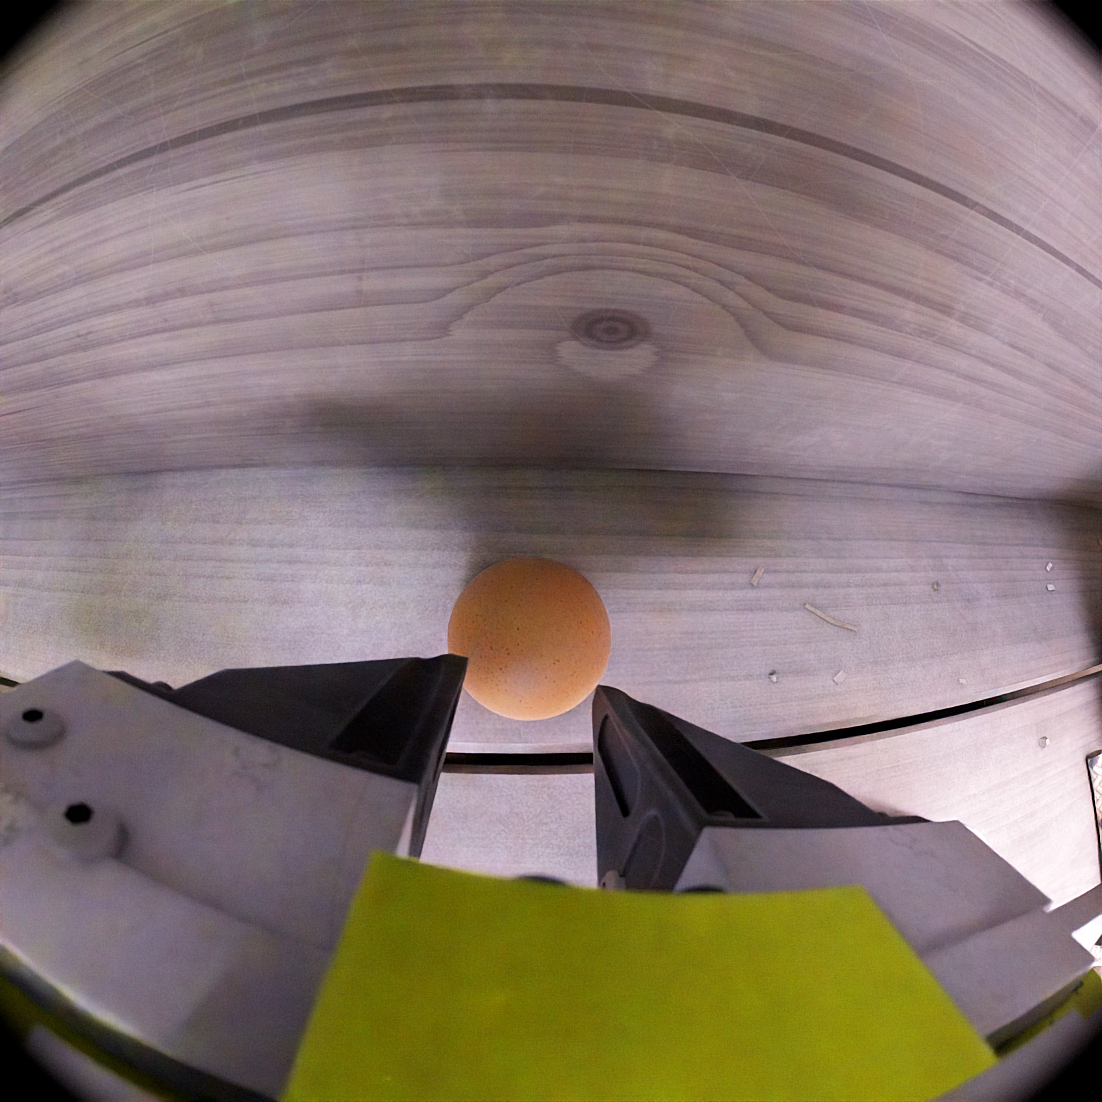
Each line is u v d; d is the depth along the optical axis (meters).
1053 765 0.142
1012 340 0.109
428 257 0.102
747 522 0.185
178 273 0.093
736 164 0.079
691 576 0.173
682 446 0.174
